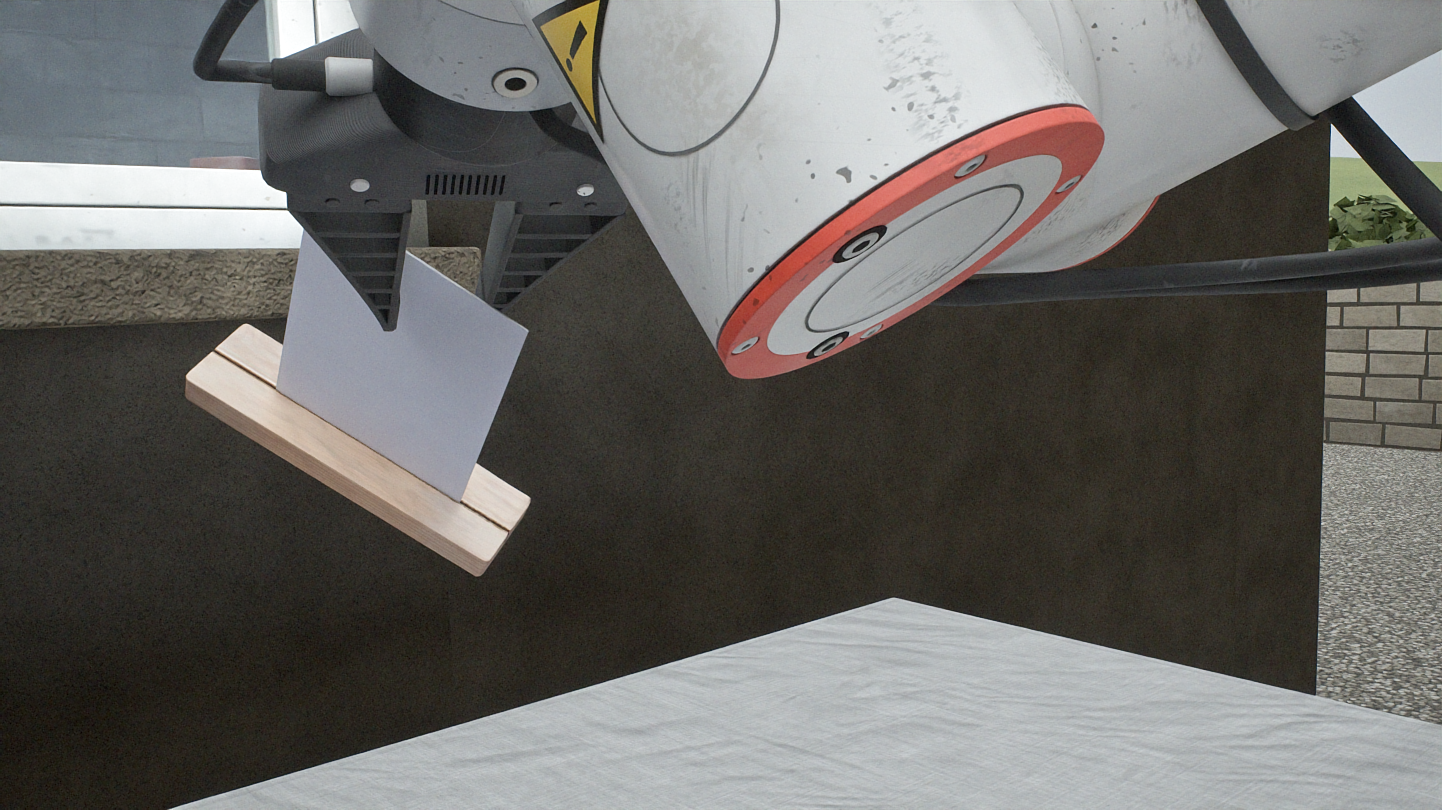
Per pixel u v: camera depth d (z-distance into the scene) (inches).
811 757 37.10
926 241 8.22
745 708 41.58
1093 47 10.15
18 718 42.59
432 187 14.61
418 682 52.88
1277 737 37.46
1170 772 35.11
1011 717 39.93
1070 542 86.05
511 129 13.22
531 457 55.95
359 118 13.64
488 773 36.62
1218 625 101.79
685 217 7.90
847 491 70.28
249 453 47.38
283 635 48.75
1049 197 8.90
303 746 49.61
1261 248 102.44
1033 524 82.88
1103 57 10.14
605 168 14.90
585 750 38.23
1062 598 85.86
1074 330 84.62
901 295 9.27
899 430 72.97
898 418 72.83
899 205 7.16
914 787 34.67
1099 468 87.92
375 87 13.70
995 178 7.70
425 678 53.09
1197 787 34.02
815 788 34.82
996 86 7.27
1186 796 33.46
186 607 46.17
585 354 57.55
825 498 69.10
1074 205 10.89
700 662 46.82
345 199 15.05
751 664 46.38
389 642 51.85
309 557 49.26
